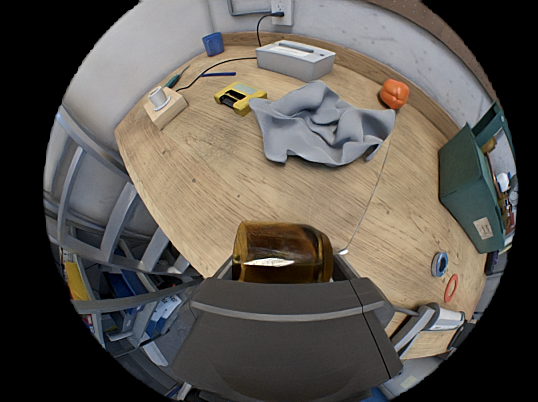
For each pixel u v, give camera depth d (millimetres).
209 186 216
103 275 354
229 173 222
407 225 188
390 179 214
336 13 184
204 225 197
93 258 202
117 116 301
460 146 144
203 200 209
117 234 313
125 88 262
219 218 200
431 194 203
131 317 328
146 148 252
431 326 77
